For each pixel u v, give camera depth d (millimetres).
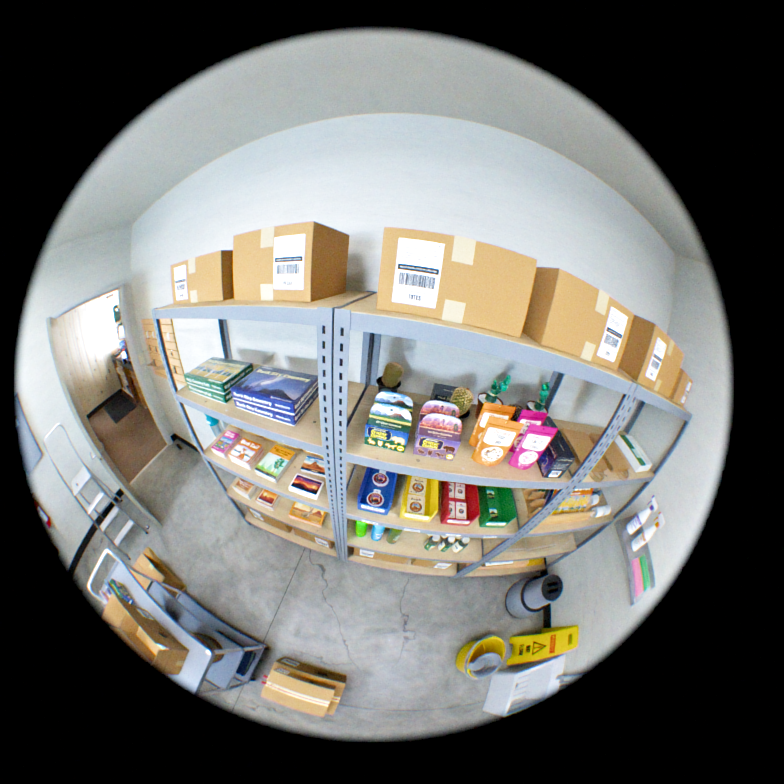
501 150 418
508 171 469
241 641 506
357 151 554
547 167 383
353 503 946
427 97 271
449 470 638
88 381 1649
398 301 480
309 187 668
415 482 1077
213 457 1028
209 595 798
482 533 804
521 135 324
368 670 542
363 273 831
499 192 536
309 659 576
